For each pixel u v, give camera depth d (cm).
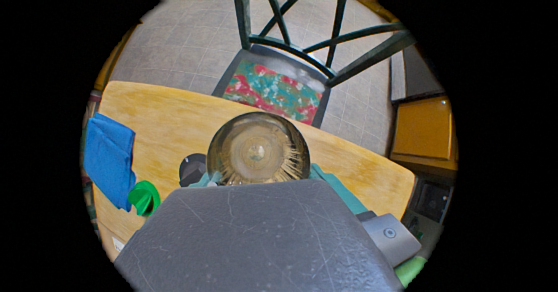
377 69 102.0
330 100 100.5
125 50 74.8
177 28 80.9
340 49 96.9
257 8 86.1
